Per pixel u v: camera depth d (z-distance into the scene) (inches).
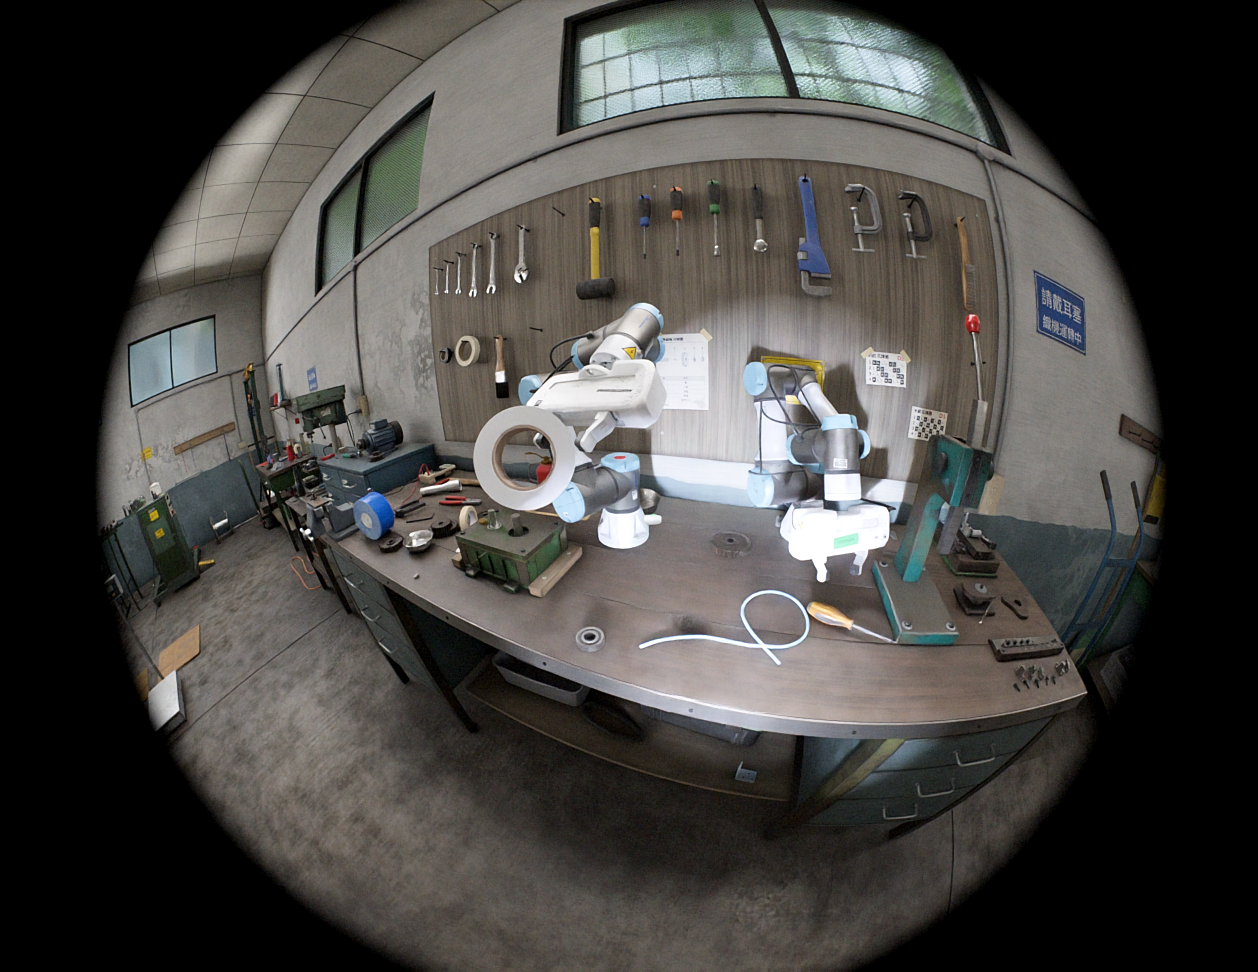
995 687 10.50
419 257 43.82
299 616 57.02
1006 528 25.38
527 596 25.16
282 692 35.40
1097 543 15.75
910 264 21.43
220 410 83.94
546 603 24.43
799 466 28.44
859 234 21.51
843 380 29.07
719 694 16.41
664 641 20.66
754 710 15.07
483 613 23.07
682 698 16.42
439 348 47.16
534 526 28.91
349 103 25.03
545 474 43.81
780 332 29.91
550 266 35.89
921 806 13.90
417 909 11.17
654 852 24.79
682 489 41.75
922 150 14.65
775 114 20.00
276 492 76.94
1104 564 11.07
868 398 28.57
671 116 23.53
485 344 43.51
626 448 41.21
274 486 76.03
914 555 20.48
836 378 29.30
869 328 26.03
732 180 25.00
